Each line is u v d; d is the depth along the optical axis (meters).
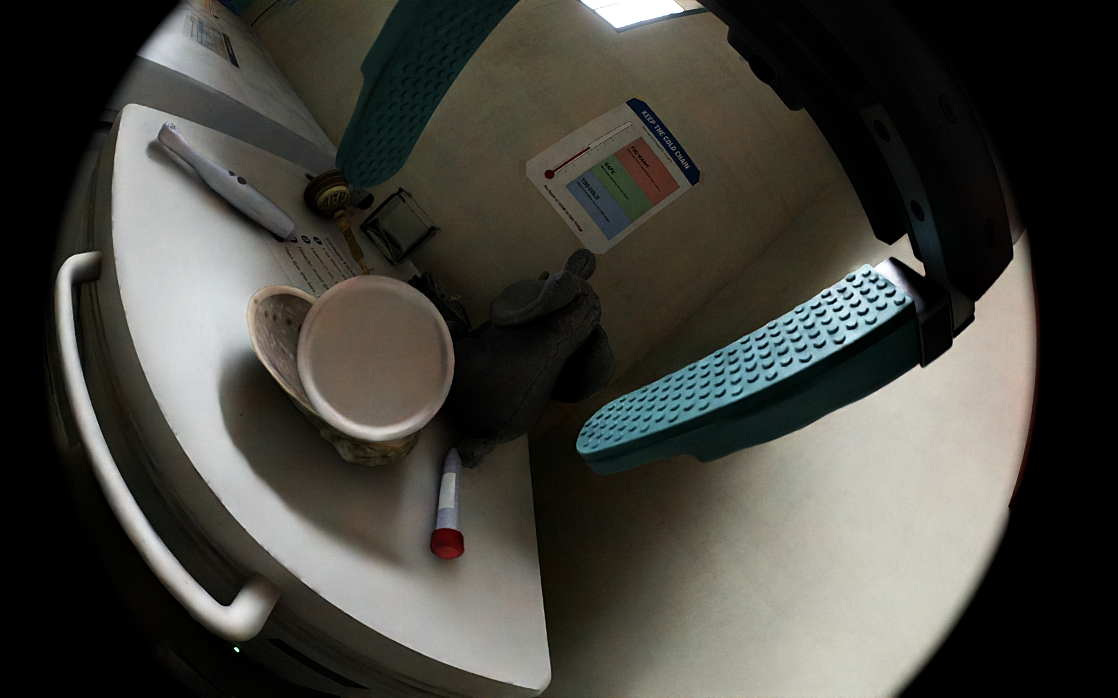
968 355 0.102
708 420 0.060
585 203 0.708
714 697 0.117
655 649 0.208
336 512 0.126
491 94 0.622
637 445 0.073
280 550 0.082
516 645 0.144
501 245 0.718
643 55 0.608
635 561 0.339
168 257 0.082
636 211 0.720
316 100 0.557
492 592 0.175
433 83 0.061
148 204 0.061
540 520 0.539
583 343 0.366
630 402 0.090
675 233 0.742
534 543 0.276
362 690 0.120
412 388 0.162
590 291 0.367
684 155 0.691
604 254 0.739
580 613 0.310
